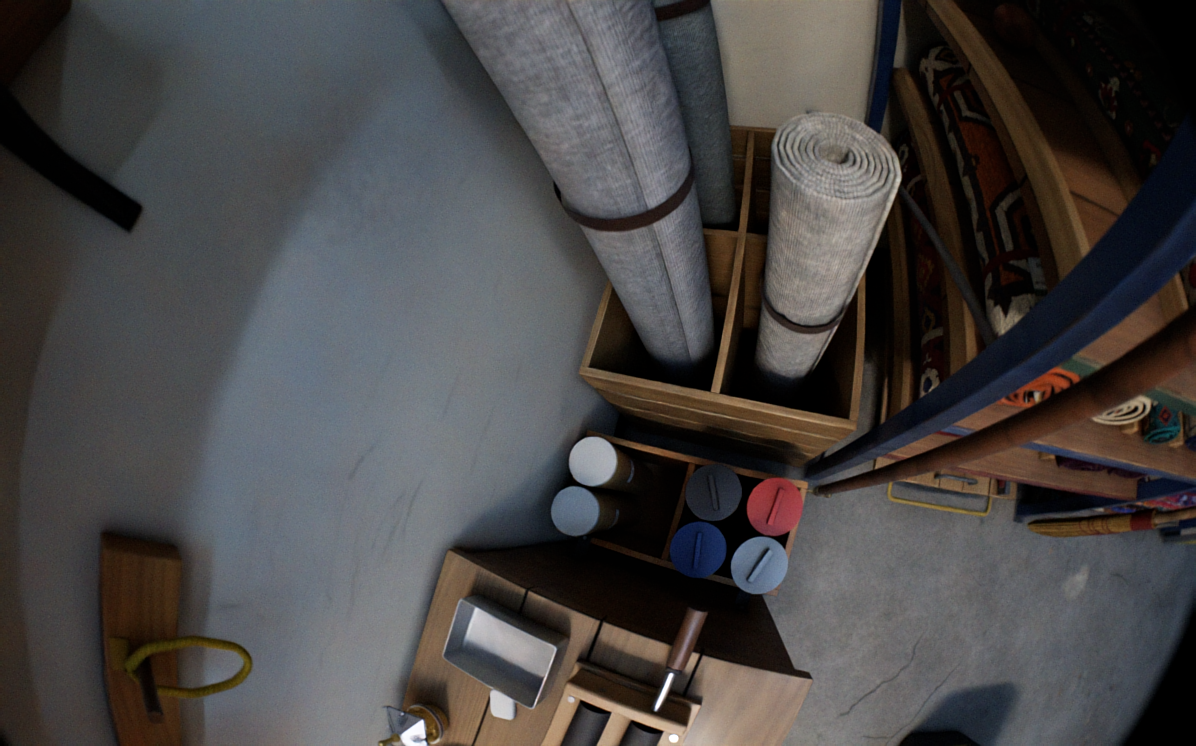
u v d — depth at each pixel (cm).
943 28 27.2
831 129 35.1
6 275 8.3
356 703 43.8
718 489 72.7
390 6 32.0
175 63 16.1
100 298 16.5
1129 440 17.4
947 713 57.5
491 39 26.9
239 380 29.5
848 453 70.2
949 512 85.8
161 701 16.0
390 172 40.3
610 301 88.8
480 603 50.9
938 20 27.7
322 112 30.6
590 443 86.4
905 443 47.2
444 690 50.7
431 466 55.8
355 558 44.3
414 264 46.9
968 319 35.6
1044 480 38.8
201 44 17.3
